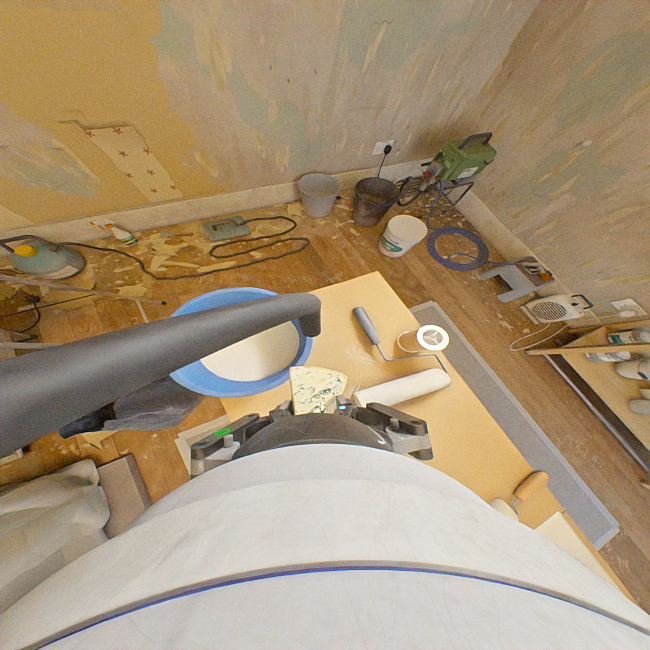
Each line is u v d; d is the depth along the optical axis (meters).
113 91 0.770
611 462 1.257
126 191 1.110
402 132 1.379
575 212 1.226
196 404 0.973
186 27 0.696
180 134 0.963
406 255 1.560
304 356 0.320
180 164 1.081
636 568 1.095
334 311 0.555
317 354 0.513
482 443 0.495
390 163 1.601
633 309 1.227
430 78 1.124
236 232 1.405
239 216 1.449
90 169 0.965
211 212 1.416
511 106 1.223
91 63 0.696
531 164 1.277
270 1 0.708
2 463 0.834
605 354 1.150
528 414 1.286
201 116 0.929
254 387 0.306
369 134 1.307
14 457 0.871
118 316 1.173
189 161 1.083
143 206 1.221
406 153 1.564
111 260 1.269
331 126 1.176
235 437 0.130
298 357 0.337
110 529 0.861
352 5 0.782
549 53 1.027
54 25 0.612
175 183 1.163
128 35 0.671
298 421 0.080
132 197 1.150
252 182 1.330
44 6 0.581
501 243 1.626
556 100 1.080
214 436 0.122
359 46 0.898
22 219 1.058
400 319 0.572
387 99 1.147
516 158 1.319
